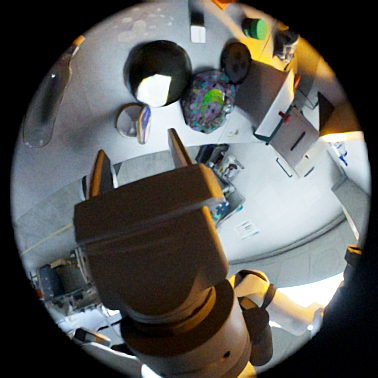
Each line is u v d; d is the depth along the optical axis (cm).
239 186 191.6
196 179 5.7
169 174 5.5
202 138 24.7
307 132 19.4
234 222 229.8
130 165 109.7
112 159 13.4
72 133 6.1
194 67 9.3
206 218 5.2
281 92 9.7
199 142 25.3
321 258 47.4
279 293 10.6
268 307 9.5
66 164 7.4
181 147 8.1
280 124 27.6
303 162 49.1
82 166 9.8
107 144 11.1
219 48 7.2
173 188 5.3
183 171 5.7
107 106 7.5
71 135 6.1
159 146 18.5
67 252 96.7
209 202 5.4
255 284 15.6
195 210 5.3
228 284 5.3
